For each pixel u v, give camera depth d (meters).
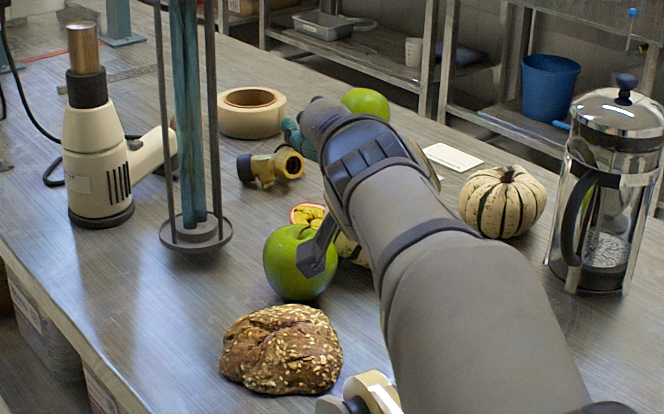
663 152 2.216
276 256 0.794
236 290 0.847
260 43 3.911
